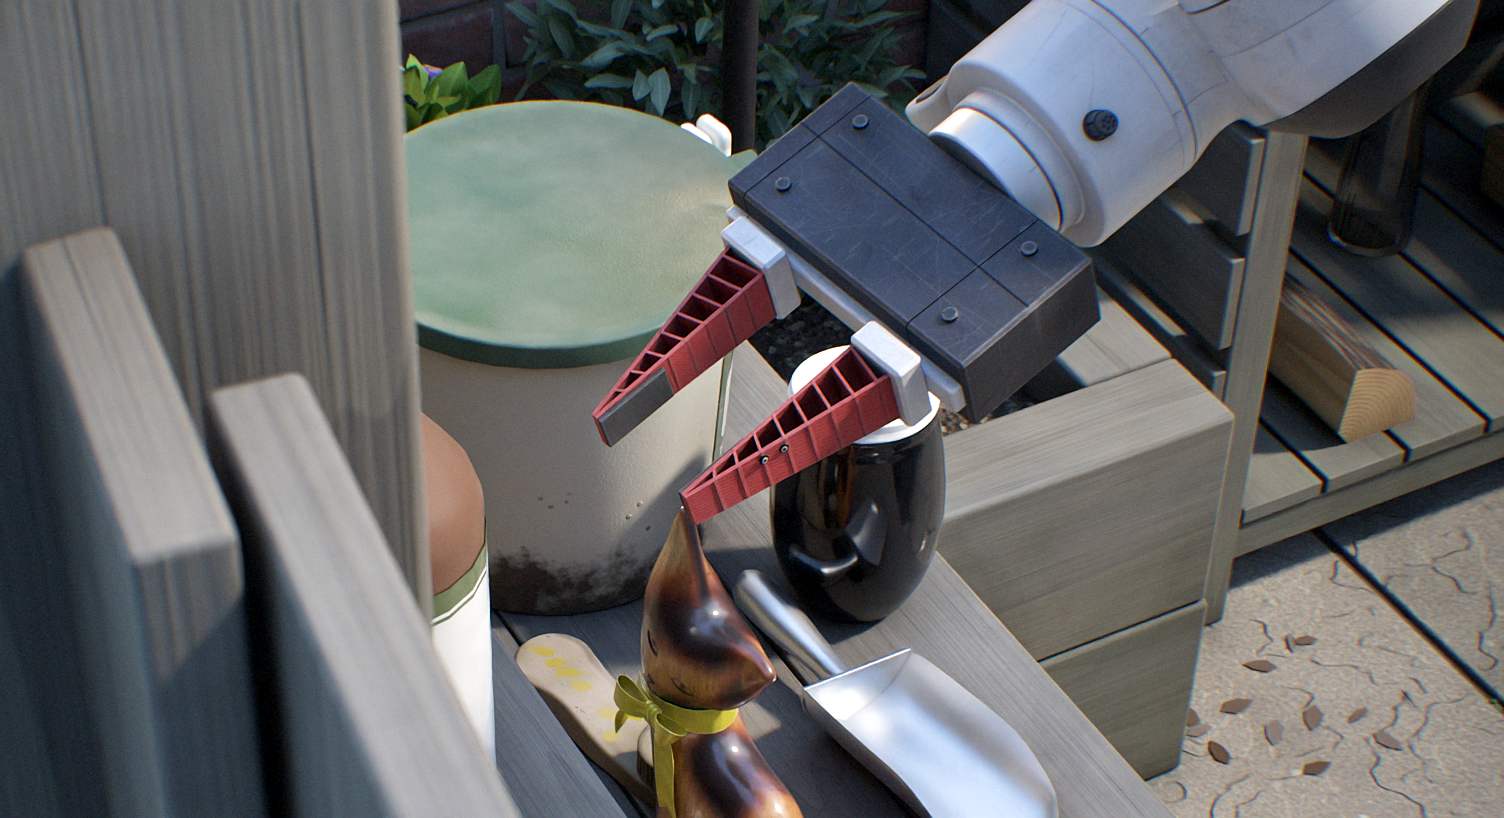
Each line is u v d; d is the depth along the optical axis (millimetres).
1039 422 2399
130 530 257
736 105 2177
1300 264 3004
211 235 297
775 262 1135
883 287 1112
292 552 260
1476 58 3202
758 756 1372
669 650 1334
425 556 338
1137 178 1128
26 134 280
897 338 1114
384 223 306
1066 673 2504
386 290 311
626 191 1516
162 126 286
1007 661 1532
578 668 1495
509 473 1489
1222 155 2470
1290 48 1057
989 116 1131
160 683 265
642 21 2563
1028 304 1093
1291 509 2768
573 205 1508
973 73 1140
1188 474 2420
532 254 1478
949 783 1463
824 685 1470
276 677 274
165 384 272
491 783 240
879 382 1098
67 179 285
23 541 309
